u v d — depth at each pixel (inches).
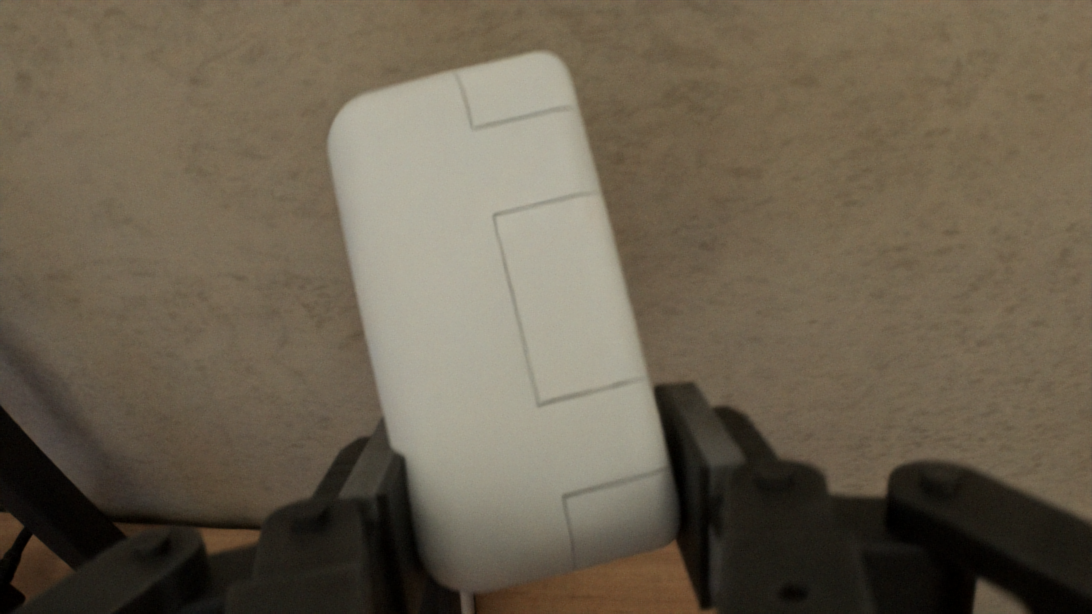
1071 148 7.81
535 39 7.76
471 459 3.98
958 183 8.36
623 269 9.84
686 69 7.82
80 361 12.53
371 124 4.14
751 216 9.05
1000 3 6.82
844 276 9.53
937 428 11.45
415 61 8.06
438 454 3.99
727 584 2.22
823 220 8.97
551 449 3.99
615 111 8.27
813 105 7.94
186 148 9.12
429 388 4.01
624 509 3.97
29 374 13.05
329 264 10.29
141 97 8.63
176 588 2.91
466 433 4.00
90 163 9.41
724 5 7.29
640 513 3.97
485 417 4.00
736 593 2.17
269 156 9.11
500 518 3.96
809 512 2.97
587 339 4.05
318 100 8.50
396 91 4.24
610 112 8.28
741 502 3.12
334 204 9.55
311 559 2.95
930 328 9.99
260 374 12.15
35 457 11.73
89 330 11.89
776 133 8.23
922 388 10.84
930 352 10.31
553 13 7.54
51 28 8.00
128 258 10.60
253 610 2.27
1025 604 2.38
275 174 9.30
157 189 9.63
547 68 4.20
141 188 9.64
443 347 4.03
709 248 9.45
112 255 10.59
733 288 9.87
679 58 7.75
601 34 7.65
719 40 7.55
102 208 9.95
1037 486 12.34
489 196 4.11
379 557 3.54
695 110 8.15
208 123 8.84
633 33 7.61
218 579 3.16
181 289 10.94
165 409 13.22
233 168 9.29
